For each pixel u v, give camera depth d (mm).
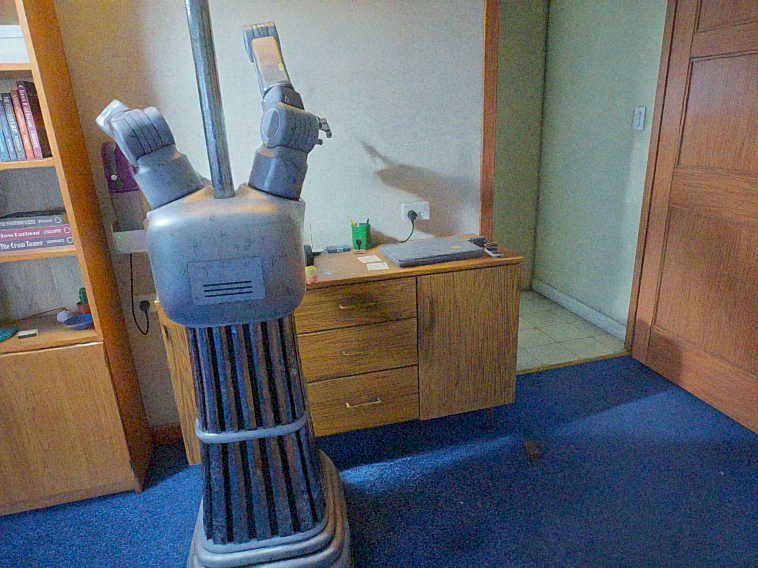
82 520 1801
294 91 1288
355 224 2118
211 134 1179
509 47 3300
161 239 1119
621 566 1528
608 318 3091
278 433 1330
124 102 1791
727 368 2183
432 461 2025
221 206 1160
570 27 3117
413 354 1896
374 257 1966
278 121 1211
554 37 3282
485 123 2145
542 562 1554
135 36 1740
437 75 2047
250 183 1269
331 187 2073
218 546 1366
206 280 1149
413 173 2146
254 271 1162
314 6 1855
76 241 1601
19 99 1543
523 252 3798
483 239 2036
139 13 1723
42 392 1697
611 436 2129
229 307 1183
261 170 1243
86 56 1721
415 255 1843
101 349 1705
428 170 2159
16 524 1796
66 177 1553
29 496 1795
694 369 2357
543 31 3326
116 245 1813
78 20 1685
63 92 1623
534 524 1697
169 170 1200
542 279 3779
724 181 2091
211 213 1137
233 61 1841
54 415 1731
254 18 1817
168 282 1147
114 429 1801
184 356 1669
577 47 3077
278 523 1379
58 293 1901
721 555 1551
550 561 1556
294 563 1371
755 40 1896
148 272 1987
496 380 2035
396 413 1957
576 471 1934
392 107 2039
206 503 1365
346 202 2108
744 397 2119
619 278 2969
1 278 1835
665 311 2505
